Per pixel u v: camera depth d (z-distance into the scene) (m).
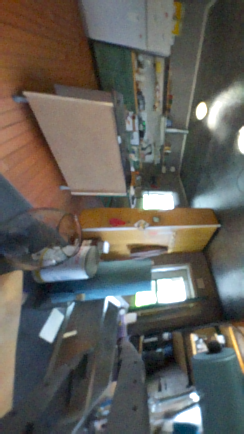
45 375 0.328
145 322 2.242
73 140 1.354
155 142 4.672
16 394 0.261
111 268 0.400
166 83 3.580
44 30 1.505
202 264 3.085
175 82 3.588
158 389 0.942
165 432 0.509
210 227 2.452
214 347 0.318
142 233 2.306
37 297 0.313
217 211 2.599
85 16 2.313
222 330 1.151
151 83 3.541
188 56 3.269
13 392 0.255
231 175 2.127
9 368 0.247
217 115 2.514
